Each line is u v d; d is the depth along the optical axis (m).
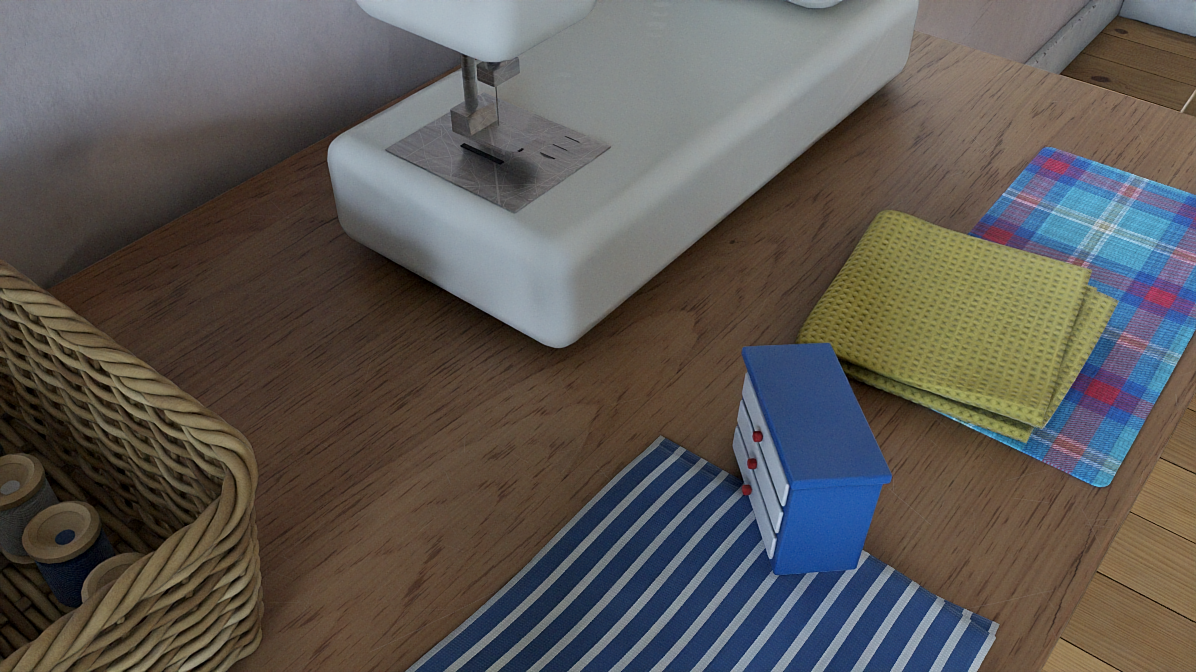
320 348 0.565
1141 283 0.599
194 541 0.352
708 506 0.483
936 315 0.562
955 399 0.518
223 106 0.672
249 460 0.378
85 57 0.588
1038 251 0.621
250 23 0.662
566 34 0.662
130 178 0.642
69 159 0.606
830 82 0.656
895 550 0.468
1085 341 0.551
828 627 0.437
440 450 0.512
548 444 0.514
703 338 0.569
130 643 0.353
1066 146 0.705
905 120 0.730
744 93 0.608
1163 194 0.662
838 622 0.439
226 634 0.402
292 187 0.674
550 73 0.626
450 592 0.453
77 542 0.412
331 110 0.744
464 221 0.531
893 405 0.532
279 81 0.698
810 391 0.452
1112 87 2.239
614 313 0.584
